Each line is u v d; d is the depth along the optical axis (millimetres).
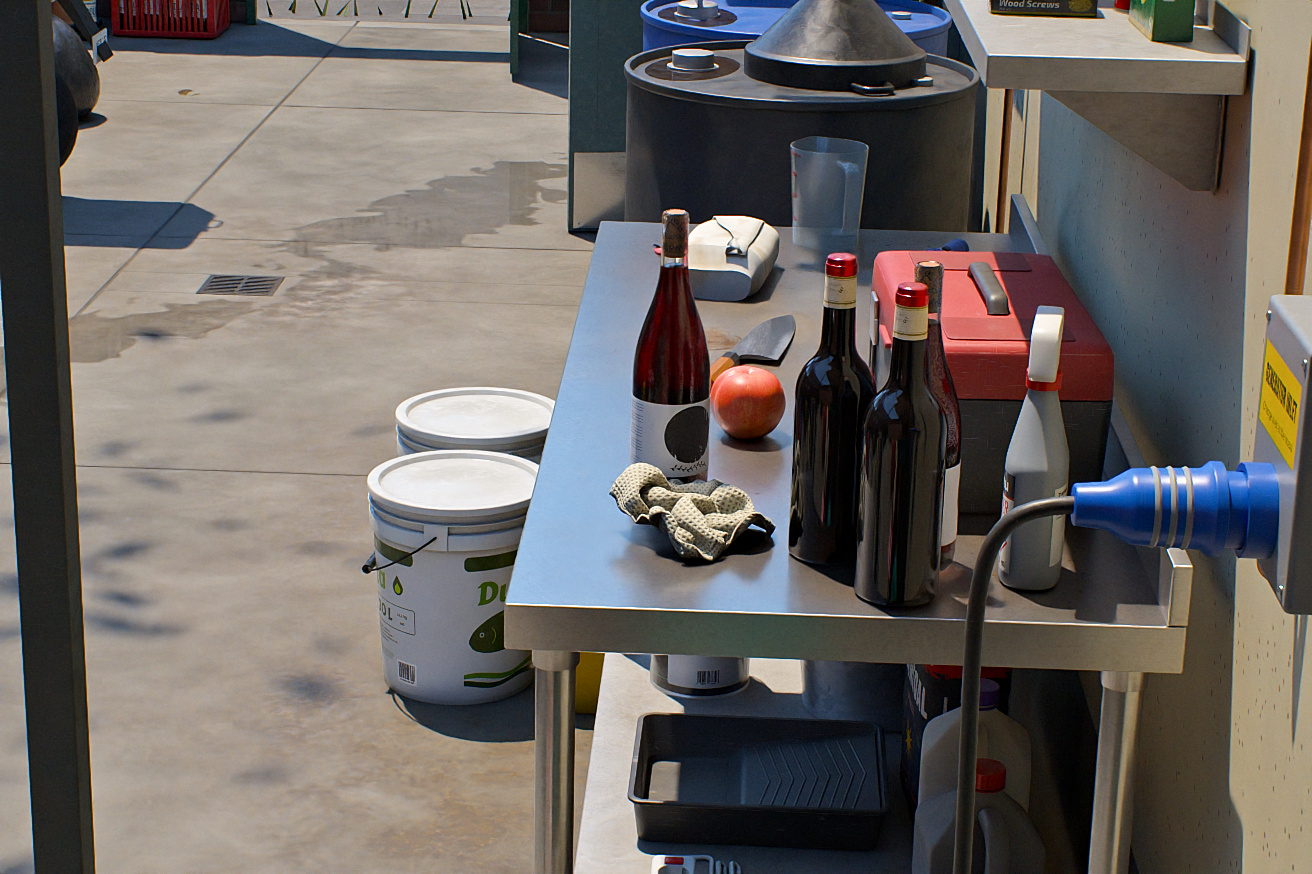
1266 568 1795
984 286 2661
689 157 3991
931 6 4855
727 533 2448
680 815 3275
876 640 2310
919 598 2323
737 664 3733
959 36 5158
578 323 3218
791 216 3953
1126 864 2407
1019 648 2307
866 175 3947
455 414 4588
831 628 2308
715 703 3716
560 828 2412
